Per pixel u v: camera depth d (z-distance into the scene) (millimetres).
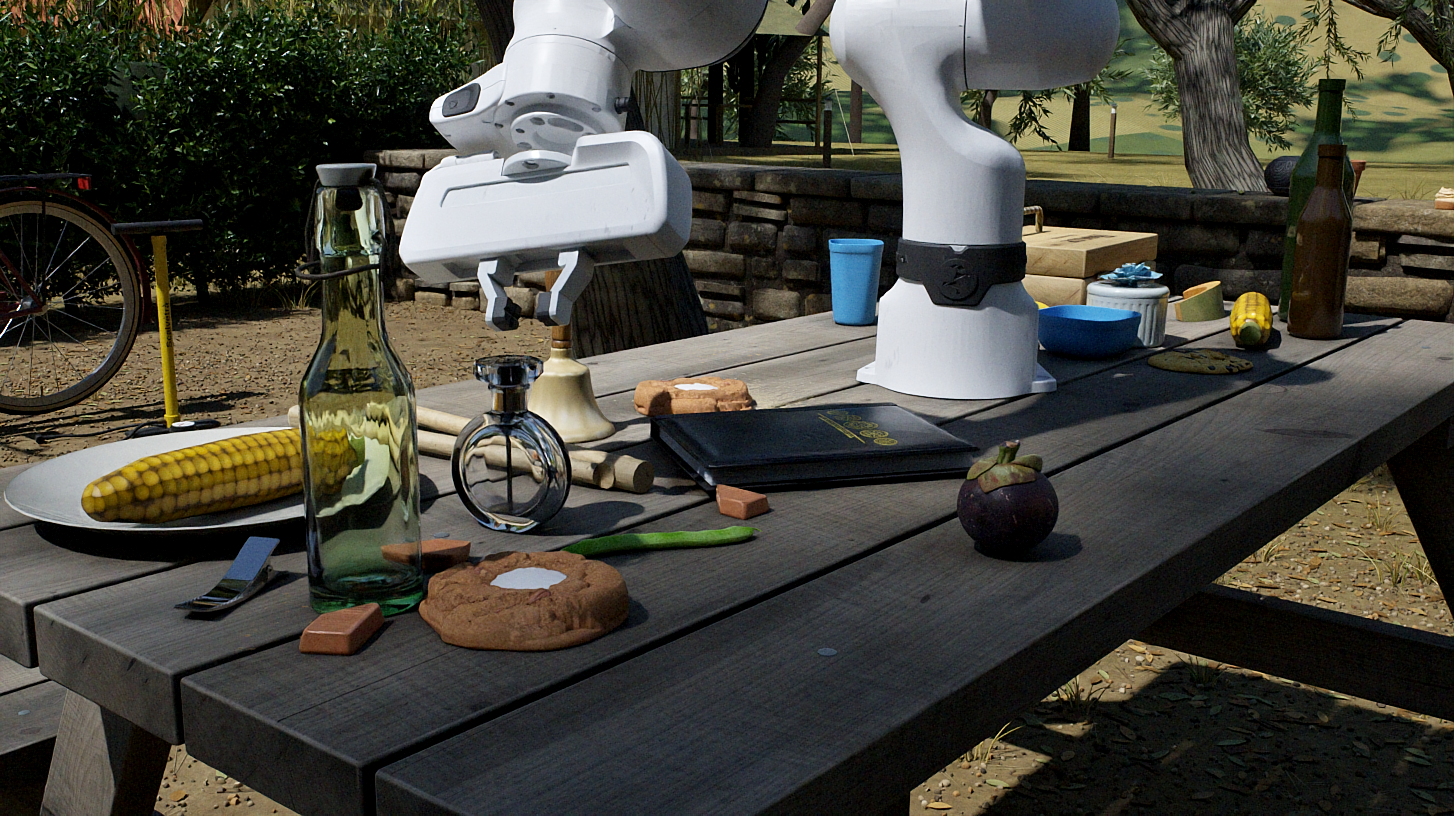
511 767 572
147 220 5989
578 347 3798
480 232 920
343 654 682
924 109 1247
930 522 916
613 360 1444
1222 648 1772
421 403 1234
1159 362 1442
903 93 1254
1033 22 1207
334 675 660
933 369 1284
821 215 5233
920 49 1238
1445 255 3968
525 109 929
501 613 696
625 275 3638
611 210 884
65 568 800
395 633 712
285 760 608
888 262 5102
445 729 609
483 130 960
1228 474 1037
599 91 926
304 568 806
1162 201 4396
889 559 836
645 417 1193
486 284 912
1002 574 812
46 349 5436
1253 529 969
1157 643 1826
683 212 892
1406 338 1648
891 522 909
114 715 1048
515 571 750
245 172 6555
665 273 3694
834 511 931
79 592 772
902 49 1241
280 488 912
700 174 5529
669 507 935
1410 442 1295
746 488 965
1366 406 1276
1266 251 4243
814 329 1653
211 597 745
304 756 598
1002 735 2169
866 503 950
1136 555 850
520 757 581
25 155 5644
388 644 697
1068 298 1750
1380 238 4053
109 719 1054
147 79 6231
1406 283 4027
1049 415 1222
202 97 6329
